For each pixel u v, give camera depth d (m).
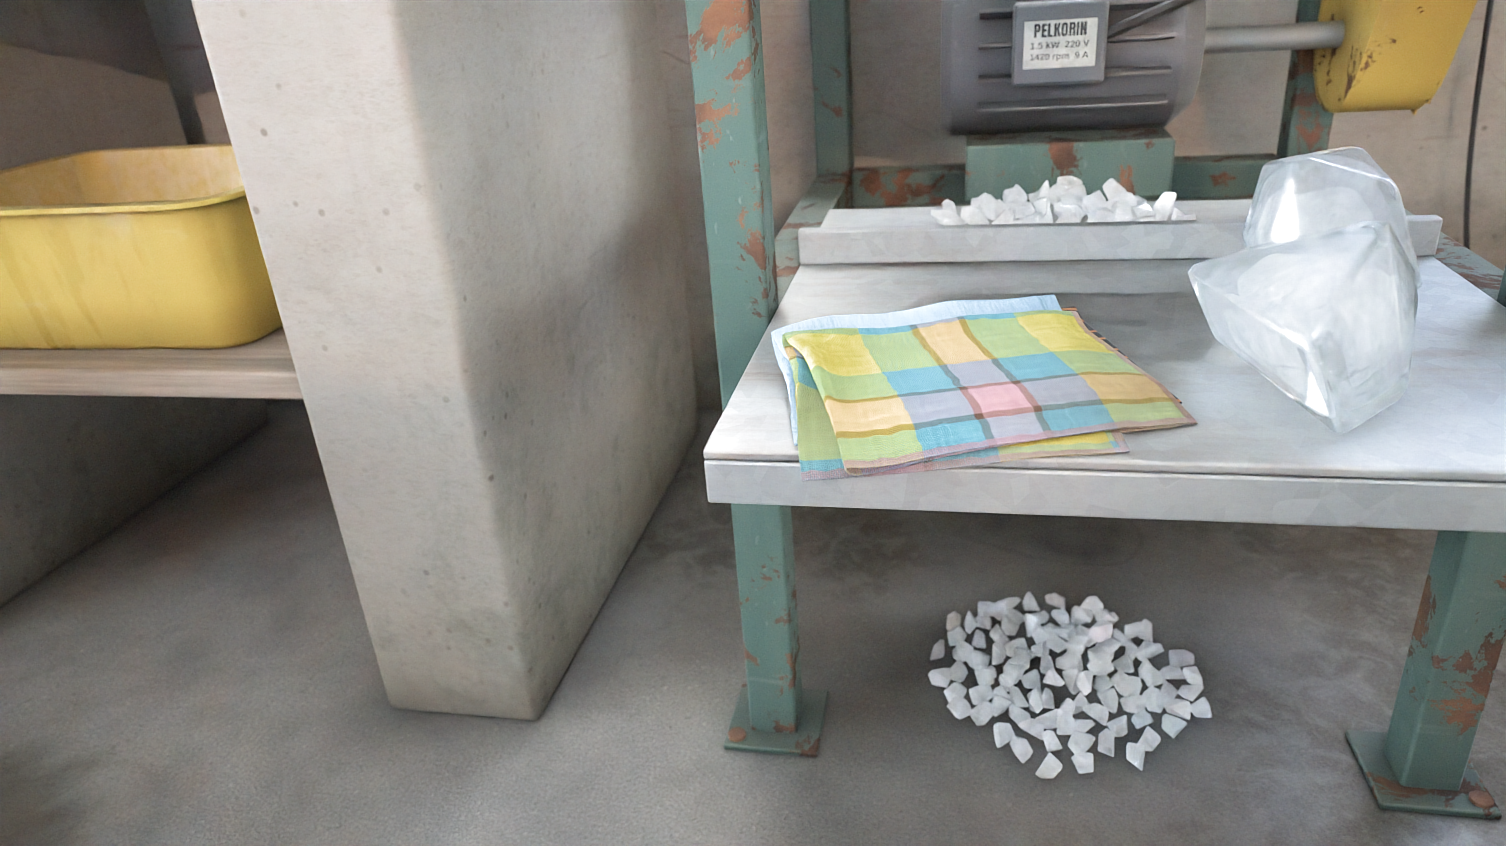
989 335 0.599
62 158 1.092
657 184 1.201
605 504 1.048
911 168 1.160
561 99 0.914
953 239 0.778
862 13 1.215
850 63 1.138
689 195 1.356
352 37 0.659
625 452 1.107
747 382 0.597
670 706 0.905
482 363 0.774
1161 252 0.751
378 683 0.964
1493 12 1.090
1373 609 0.958
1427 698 0.721
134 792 0.855
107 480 1.267
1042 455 0.485
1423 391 0.521
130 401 1.300
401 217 0.708
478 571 0.833
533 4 0.852
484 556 0.824
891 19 1.212
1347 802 0.753
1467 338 0.580
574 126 0.945
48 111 1.176
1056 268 0.755
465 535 0.819
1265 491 0.469
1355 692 0.858
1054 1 0.886
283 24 0.665
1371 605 0.963
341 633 1.043
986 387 0.531
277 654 1.018
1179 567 1.042
